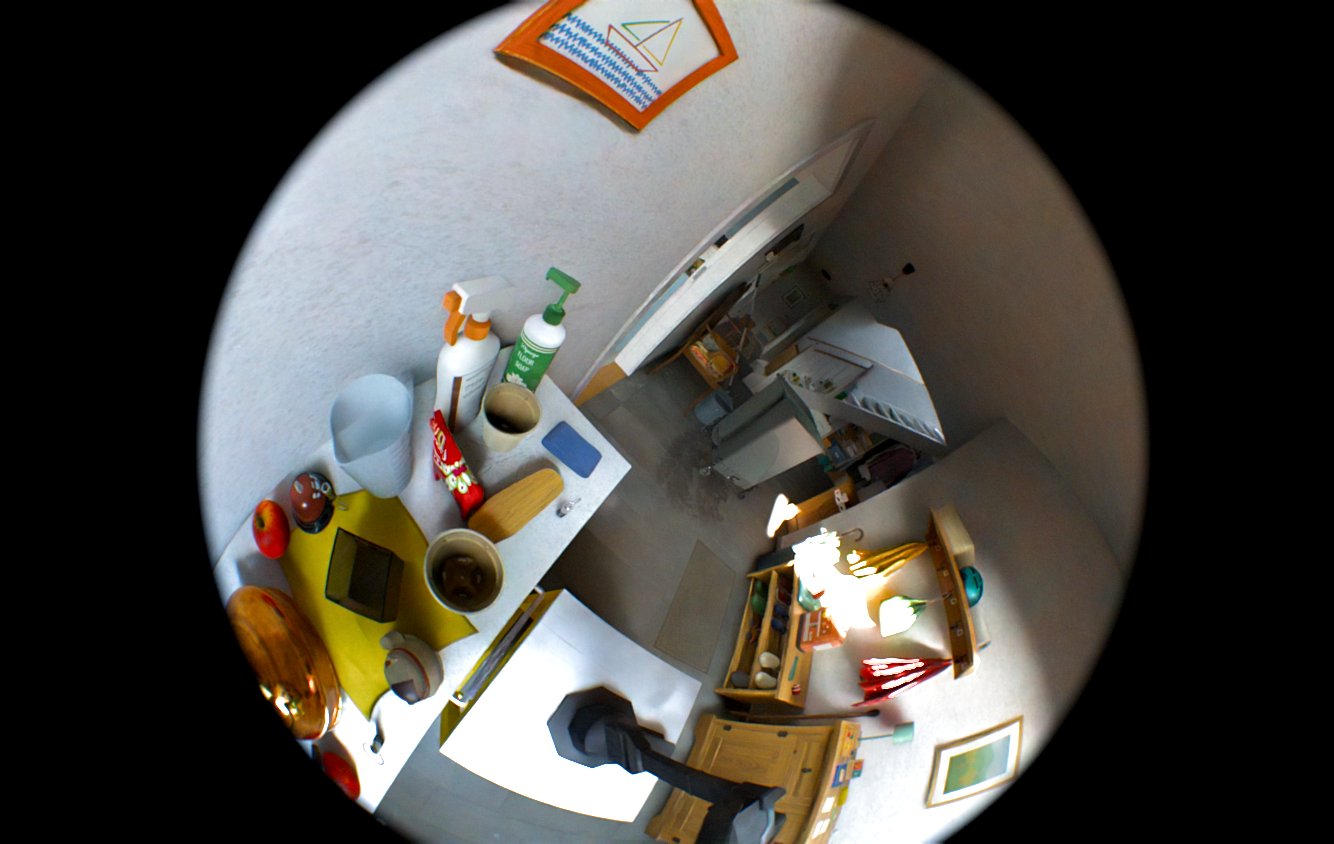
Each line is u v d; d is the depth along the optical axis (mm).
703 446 2426
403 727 85
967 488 1169
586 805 209
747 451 1964
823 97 186
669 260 774
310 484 119
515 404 394
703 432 2520
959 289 945
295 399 97
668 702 501
